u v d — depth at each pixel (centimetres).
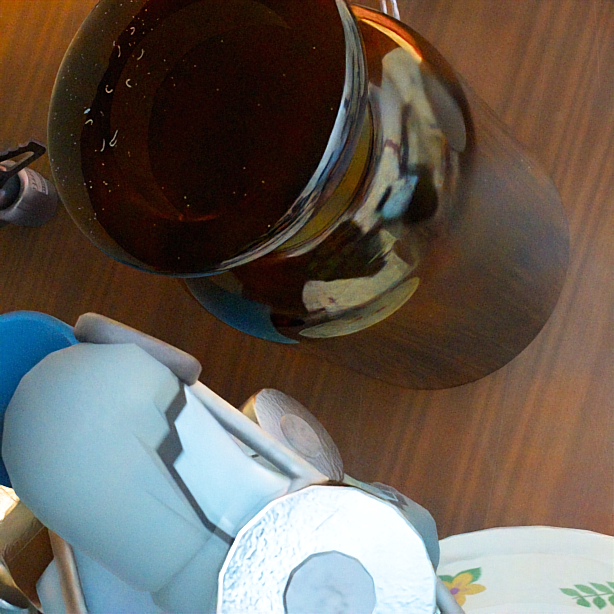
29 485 11.5
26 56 42.2
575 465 34.0
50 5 42.1
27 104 41.9
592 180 35.0
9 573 14.8
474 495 34.8
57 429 11.3
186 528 11.4
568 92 35.6
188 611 11.8
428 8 37.4
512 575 33.1
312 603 11.5
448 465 35.2
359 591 11.5
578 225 34.9
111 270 39.9
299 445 17.6
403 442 35.8
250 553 11.4
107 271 39.9
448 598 12.6
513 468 34.6
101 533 11.5
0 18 42.8
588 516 33.7
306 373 37.1
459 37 37.0
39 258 40.9
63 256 40.5
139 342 11.7
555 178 35.4
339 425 36.5
